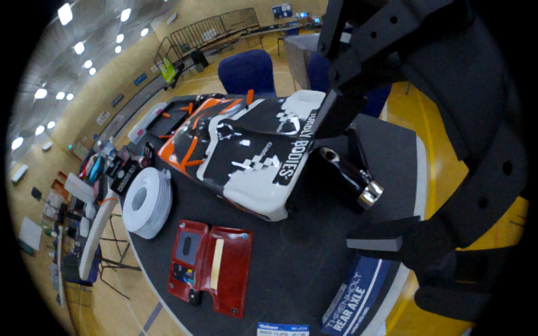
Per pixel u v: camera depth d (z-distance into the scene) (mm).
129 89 10956
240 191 135
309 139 143
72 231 1173
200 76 3712
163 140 438
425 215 631
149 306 659
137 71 10761
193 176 181
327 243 183
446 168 702
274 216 119
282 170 138
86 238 321
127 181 391
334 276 154
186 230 234
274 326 126
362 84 55
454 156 702
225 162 174
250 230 223
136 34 7980
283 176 132
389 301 104
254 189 137
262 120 201
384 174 211
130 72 10081
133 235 269
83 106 6598
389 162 219
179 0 5545
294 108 193
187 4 5939
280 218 129
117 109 10618
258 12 5738
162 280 192
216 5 5837
